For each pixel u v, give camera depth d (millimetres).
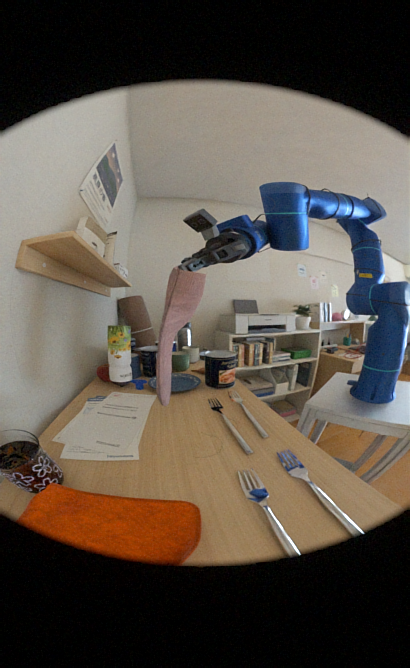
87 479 103
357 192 691
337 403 354
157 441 218
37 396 232
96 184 364
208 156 602
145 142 422
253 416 287
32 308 260
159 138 400
